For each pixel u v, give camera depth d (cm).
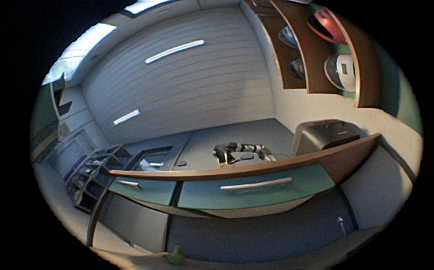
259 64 141.8
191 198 25.5
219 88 176.7
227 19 65.4
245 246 34.7
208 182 30.5
